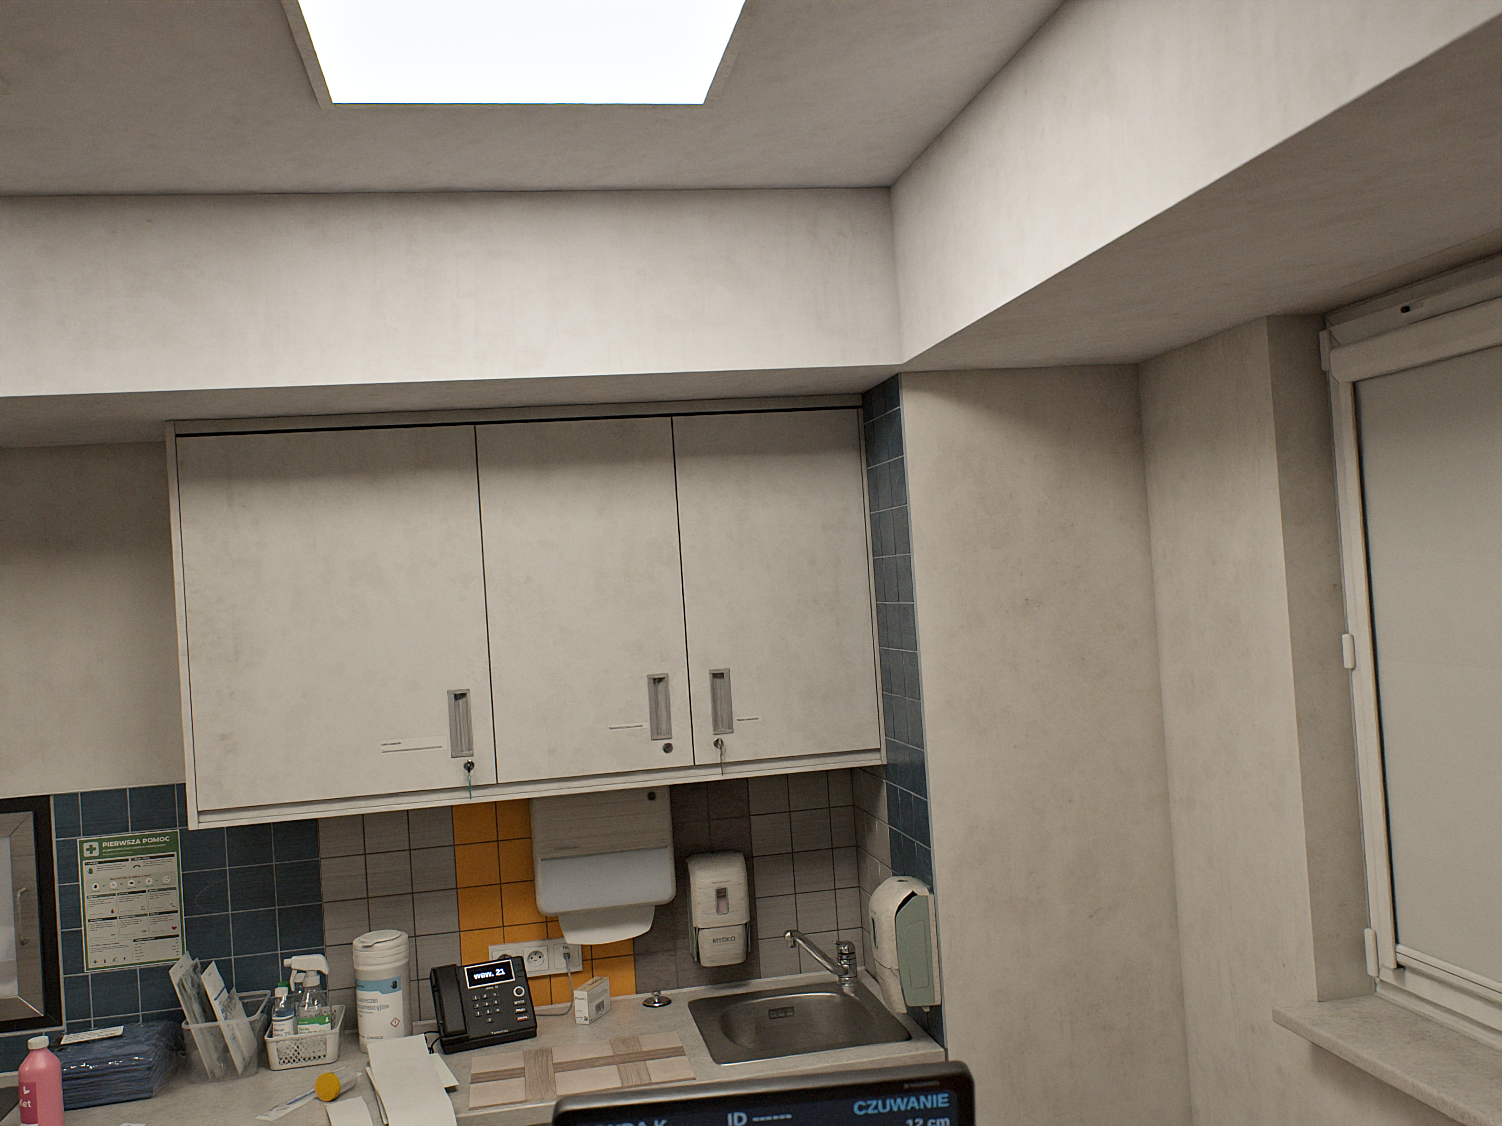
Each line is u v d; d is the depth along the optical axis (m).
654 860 3.043
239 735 2.704
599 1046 2.824
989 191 2.105
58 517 2.959
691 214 2.536
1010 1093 2.702
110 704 2.967
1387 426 2.165
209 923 2.983
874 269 2.600
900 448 2.719
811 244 2.578
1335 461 2.343
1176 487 2.677
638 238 2.515
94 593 2.968
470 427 2.809
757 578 2.914
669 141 2.258
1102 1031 2.743
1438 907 2.113
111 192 2.329
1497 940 1.990
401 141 2.171
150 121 2.012
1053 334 2.379
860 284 2.594
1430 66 1.153
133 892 2.954
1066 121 1.817
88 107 1.942
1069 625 2.758
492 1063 2.764
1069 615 2.759
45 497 2.956
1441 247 1.877
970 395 2.734
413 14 1.684
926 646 2.699
